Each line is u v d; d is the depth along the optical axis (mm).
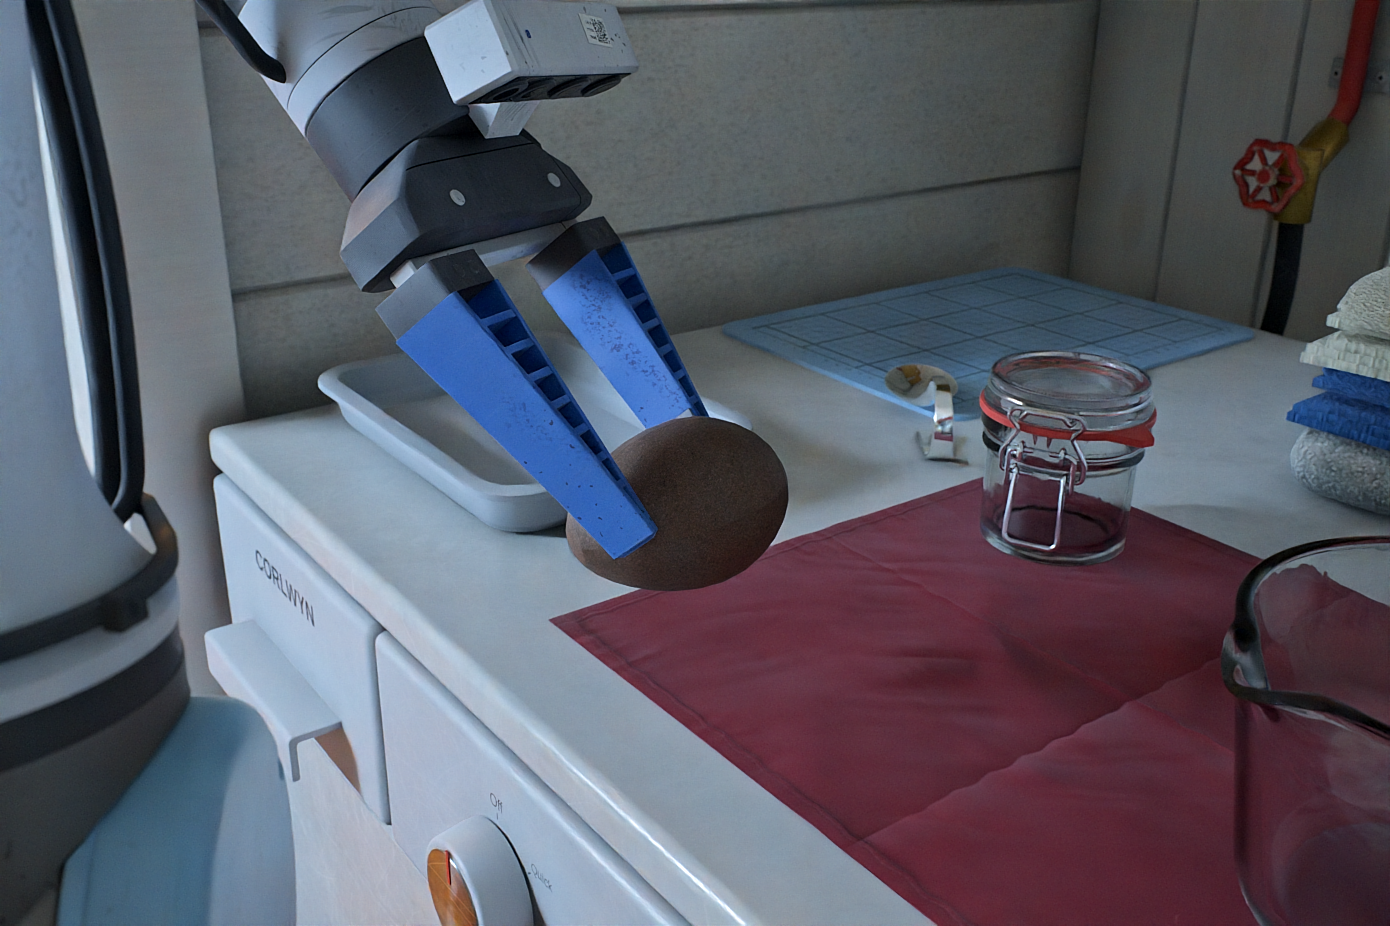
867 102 963
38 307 203
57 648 197
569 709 463
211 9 425
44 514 204
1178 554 580
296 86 438
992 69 1030
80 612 196
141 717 211
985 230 1083
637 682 478
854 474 661
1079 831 403
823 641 507
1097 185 1118
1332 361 610
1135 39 1059
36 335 203
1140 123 1072
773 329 881
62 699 196
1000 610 531
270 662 666
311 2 429
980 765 434
